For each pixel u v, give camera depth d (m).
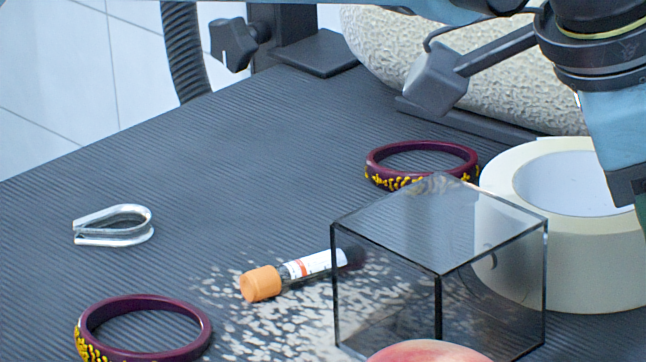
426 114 1.090
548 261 0.868
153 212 0.997
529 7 0.741
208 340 0.859
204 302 0.903
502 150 1.052
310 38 1.214
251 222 0.981
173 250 0.955
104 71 1.925
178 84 1.513
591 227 0.859
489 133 1.061
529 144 0.948
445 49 0.767
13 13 2.027
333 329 0.872
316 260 0.911
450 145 1.047
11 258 0.954
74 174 1.046
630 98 0.716
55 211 1.003
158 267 0.938
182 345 0.865
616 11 0.709
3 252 0.961
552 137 0.956
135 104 1.903
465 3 0.614
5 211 1.006
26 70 2.055
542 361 0.839
